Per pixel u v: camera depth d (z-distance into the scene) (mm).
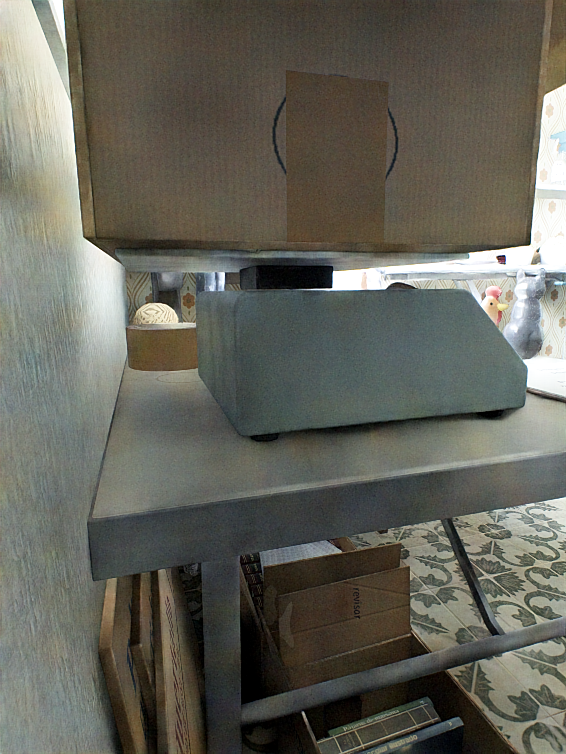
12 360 182
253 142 194
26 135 232
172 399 387
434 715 734
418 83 207
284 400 269
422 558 1416
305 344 267
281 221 203
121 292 1180
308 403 274
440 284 1971
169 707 452
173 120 184
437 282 1965
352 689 298
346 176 206
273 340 260
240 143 192
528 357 576
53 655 216
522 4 213
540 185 1828
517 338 566
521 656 1036
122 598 446
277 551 1022
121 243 204
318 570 829
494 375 310
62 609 242
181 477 226
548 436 281
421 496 234
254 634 890
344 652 890
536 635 341
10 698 154
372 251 262
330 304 267
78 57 172
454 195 222
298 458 249
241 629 1053
